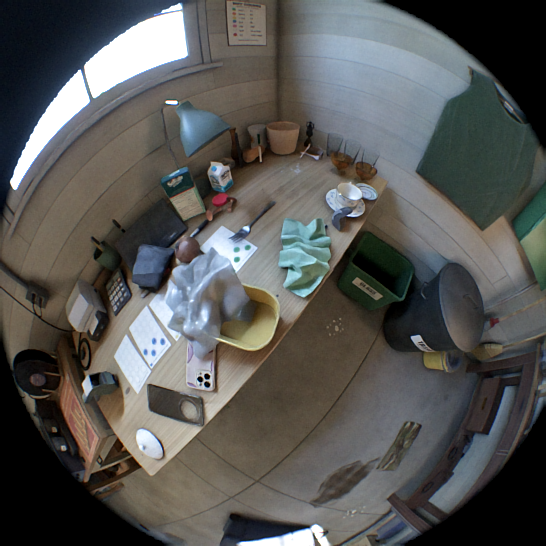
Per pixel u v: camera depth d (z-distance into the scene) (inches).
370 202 22.30
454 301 20.93
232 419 33.70
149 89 7.83
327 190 22.91
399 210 29.74
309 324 44.53
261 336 14.63
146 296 16.14
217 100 16.84
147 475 18.01
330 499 20.45
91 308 12.08
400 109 14.22
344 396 36.51
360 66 11.16
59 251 8.97
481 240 17.95
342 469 26.36
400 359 39.70
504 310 17.87
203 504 16.66
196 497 18.07
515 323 14.72
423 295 27.39
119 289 15.73
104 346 13.06
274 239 19.14
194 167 23.58
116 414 9.57
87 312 11.53
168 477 20.45
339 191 20.90
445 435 24.86
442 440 24.16
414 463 22.56
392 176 25.35
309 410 35.25
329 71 14.58
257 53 12.22
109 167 11.29
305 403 36.08
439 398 32.47
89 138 5.98
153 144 14.85
